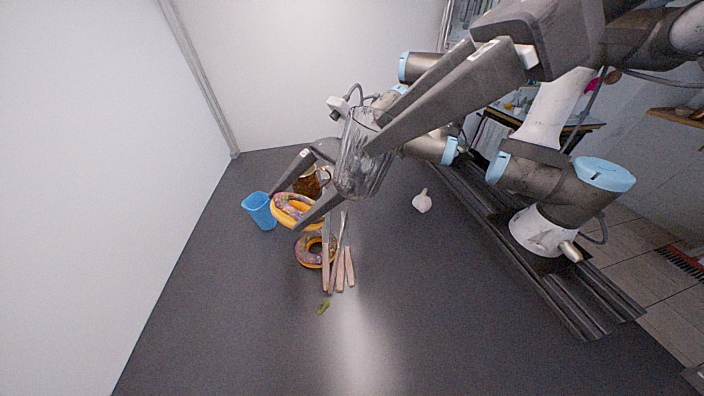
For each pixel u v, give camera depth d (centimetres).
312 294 38.2
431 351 30.3
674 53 19.2
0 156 18.8
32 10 22.2
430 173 69.8
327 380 27.7
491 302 35.8
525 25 7.7
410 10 63.0
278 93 73.0
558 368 27.3
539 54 8.0
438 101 11.6
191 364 28.7
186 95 55.2
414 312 35.3
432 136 38.1
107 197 30.2
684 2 100.8
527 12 7.4
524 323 32.6
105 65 31.9
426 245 46.7
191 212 51.7
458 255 44.3
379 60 72.7
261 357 29.9
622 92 136.8
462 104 11.1
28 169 21.0
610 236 147.2
